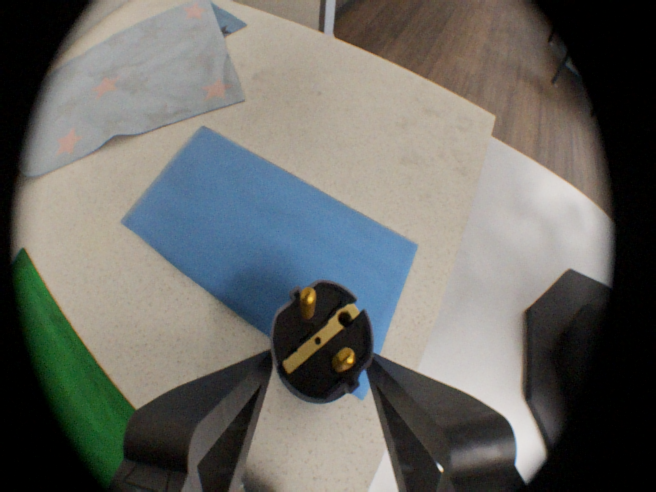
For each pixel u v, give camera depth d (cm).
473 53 194.6
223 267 17.2
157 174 20.4
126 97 23.9
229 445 9.4
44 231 17.9
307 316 11.3
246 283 16.8
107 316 15.7
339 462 13.2
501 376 23.4
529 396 22.1
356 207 19.8
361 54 28.2
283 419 14.0
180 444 5.9
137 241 18.0
